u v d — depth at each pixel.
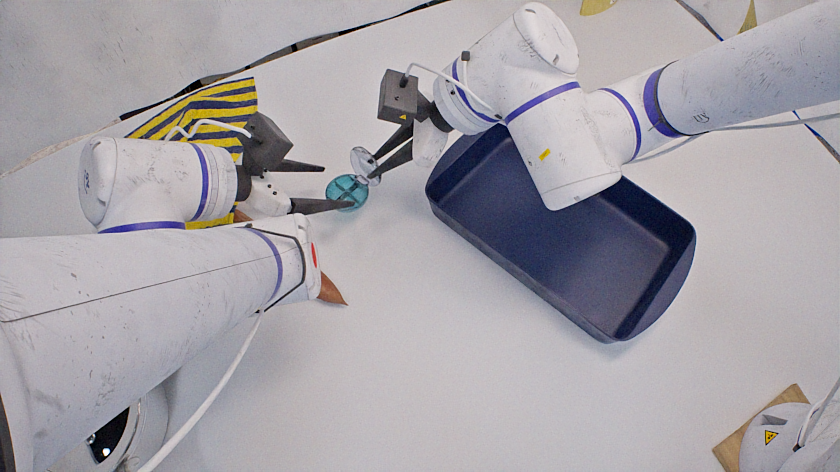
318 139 0.953
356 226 0.863
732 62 0.411
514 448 0.693
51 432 0.126
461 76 0.586
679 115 0.499
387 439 0.700
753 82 0.395
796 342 0.758
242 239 0.400
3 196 0.900
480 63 0.563
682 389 0.728
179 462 0.678
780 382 0.727
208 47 0.975
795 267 0.823
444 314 0.789
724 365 0.744
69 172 0.924
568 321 0.782
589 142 0.532
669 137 0.551
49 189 0.906
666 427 0.702
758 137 0.965
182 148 0.553
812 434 0.543
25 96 0.834
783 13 0.939
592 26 1.115
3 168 0.920
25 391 0.104
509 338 0.770
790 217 0.873
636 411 0.714
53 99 0.865
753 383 0.728
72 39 0.801
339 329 0.777
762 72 0.382
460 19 1.119
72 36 0.797
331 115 0.981
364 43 1.081
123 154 0.488
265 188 0.648
